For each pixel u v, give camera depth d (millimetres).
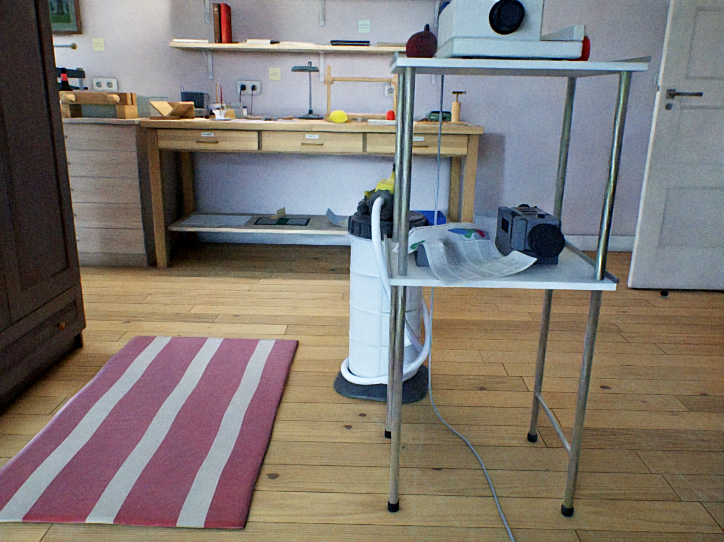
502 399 2089
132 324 2700
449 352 2468
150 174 3422
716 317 2935
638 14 3787
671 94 3027
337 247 4156
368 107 3595
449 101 3950
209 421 1899
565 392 2148
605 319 2878
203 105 3826
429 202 4138
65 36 3870
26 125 1981
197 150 3395
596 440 1847
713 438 1871
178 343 2478
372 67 3897
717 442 1849
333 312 2900
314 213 4171
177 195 4117
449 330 2703
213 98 3965
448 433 1870
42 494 1535
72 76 3720
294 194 4136
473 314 2911
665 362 2413
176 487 1577
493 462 1724
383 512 1508
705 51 3005
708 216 3236
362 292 2030
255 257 3857
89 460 1686
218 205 4165
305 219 3887
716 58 3013
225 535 1418
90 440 1782
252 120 3516
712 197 3208
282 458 1723
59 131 2190
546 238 1377
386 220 1938
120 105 3335
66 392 2077
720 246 3282
